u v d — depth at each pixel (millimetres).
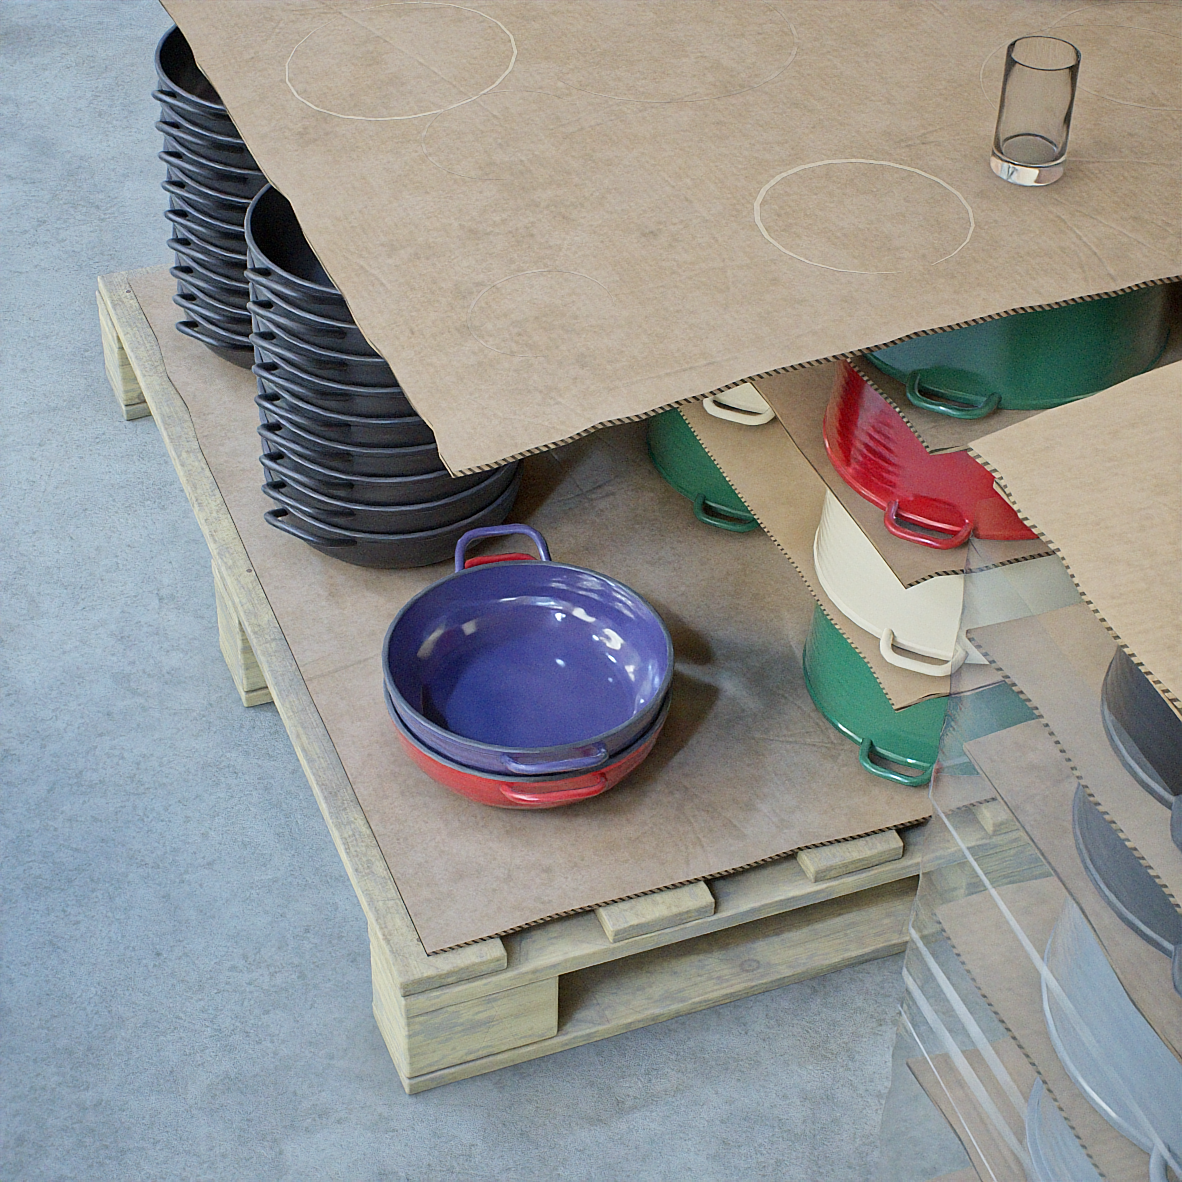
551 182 2005
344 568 2457
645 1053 2180
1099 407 1330
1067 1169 1525
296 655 2356
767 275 1893
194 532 2730
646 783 2231
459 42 2184
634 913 2118
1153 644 1200
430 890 2126
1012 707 2206
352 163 2049
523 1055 2163
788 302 1864
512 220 1967
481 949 2083
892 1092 2152
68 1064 2159
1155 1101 1381
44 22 3645
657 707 2181
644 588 2441
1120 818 1288
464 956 2077
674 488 2563
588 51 2163
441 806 2204
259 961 2254
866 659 2167
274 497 2358
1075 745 1329
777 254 1914
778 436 2412
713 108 2087
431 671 2280
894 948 2267
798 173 2007
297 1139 2102
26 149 3361
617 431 2641
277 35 2217
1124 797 1300
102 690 2530
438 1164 2085
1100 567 1244
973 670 2154
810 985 2244
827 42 2181
